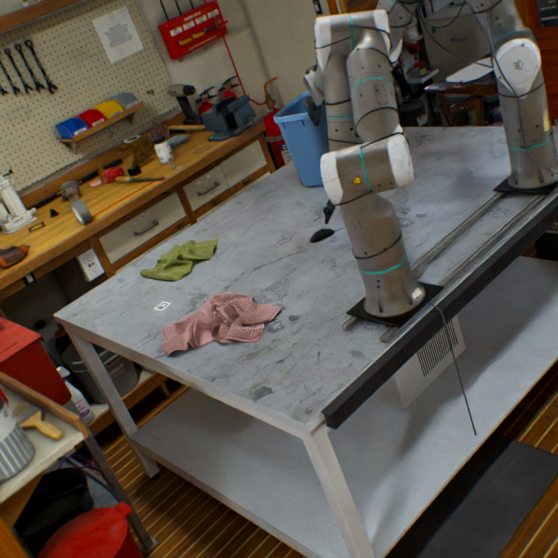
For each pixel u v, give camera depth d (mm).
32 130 3371
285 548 2430
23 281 2861
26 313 3486
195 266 2572
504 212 2193
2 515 1431
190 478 2545
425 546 2262
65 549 2187
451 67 4919
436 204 2384
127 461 3098
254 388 1827
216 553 2509
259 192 3000
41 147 3408
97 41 3515
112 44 3565
